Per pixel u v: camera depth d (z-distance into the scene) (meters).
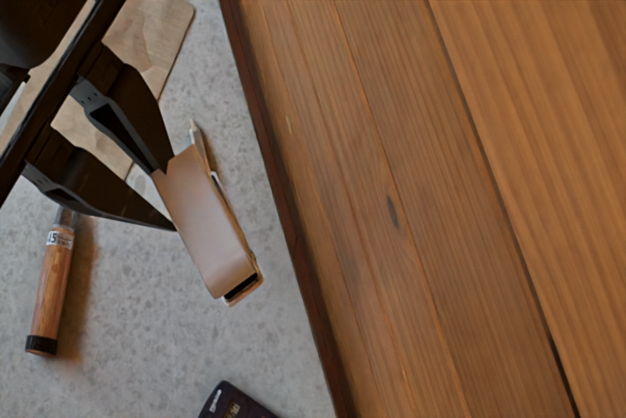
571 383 0.173
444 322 0.268
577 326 0.163
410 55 0.230
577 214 0.151
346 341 0.526
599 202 0.141
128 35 0.627
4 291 0.558
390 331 0.371
